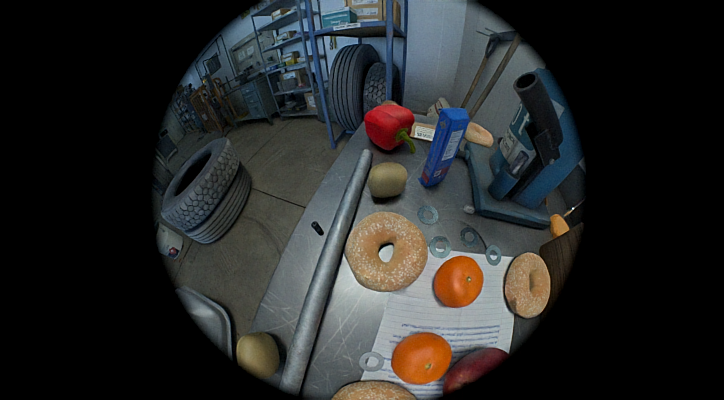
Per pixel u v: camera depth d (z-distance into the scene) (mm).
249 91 1659
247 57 1622
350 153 261
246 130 2304
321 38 1398
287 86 1758
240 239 965
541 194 125
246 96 1738
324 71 1851
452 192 202
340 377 71
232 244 930
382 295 129
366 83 1149
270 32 1258
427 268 142
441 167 177
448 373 52
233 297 661
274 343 79
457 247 153
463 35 920
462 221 173
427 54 1315
